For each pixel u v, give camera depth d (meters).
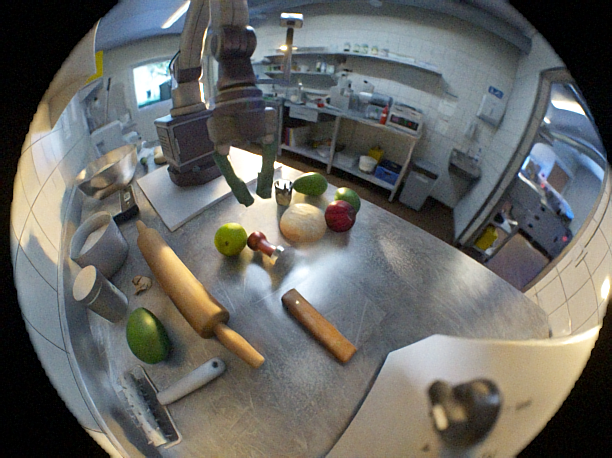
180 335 0.223
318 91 2.377
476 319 0.287
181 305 0.214
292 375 0.215
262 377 0.207
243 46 0.132
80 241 0.215
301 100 2.393
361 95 1.851
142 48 1.493
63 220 0.219
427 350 0.146
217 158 0.202
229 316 0.249
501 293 0.336
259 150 2.984
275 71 2.267
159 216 0.402
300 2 1.199
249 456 0.114
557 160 1.927
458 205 2.109
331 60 1.983
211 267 0.325
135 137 1.239
